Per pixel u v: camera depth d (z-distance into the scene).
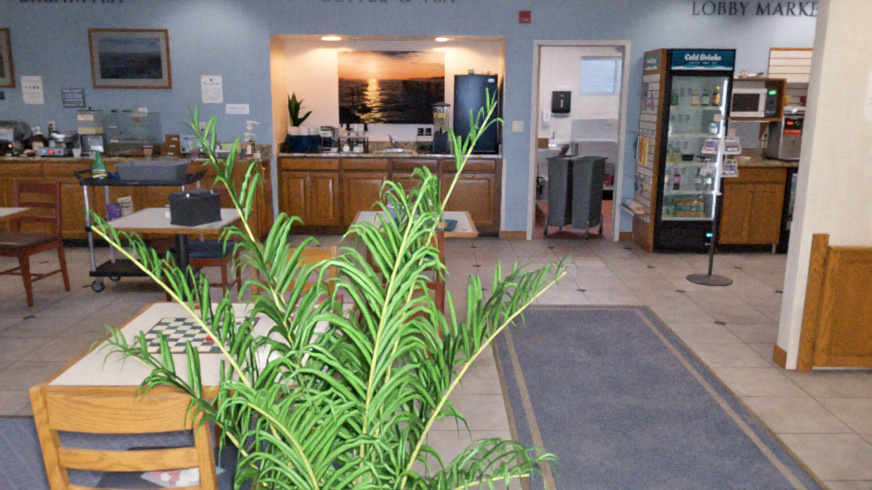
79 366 1.981
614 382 3.749
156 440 3.083
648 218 6.859
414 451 1.388
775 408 3.447
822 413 3.396
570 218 7.773
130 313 4.871
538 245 7.214
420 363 1.300
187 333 2.246
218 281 5.726
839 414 3.387
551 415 3.354
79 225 6.840
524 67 7.108
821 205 3.752
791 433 3.190
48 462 1.600
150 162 5.526
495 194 7.482
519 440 3.107
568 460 2.938
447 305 5.112
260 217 6.861
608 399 3.536
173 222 4.161
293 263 1.451
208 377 1.910
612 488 2.730
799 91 7.129
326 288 1.669
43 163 6.730
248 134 6.886
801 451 3.028
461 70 7.798
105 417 1.541
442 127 7.327
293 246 7.080
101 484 1.865
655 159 6.678
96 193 6.770
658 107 6.573
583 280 5.842
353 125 7.933
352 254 1.585
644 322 4.757
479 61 7.776
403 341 1.488
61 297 5.243
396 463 1.169
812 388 3.689
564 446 3.056
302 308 1.450
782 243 6.873
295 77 7.822
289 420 1.040
